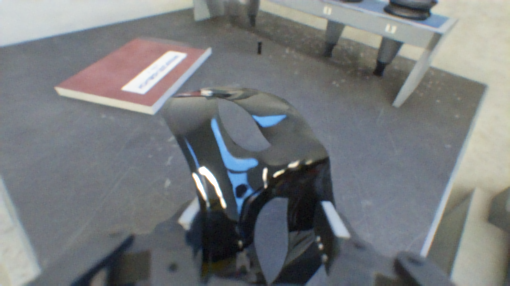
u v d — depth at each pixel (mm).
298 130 145
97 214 212
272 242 203
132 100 316
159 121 307
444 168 277
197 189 115
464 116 356
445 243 503
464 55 443
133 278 90
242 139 292
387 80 423
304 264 147
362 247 89
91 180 237
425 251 209
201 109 137
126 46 433
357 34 553
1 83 348
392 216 228
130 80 351
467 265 396
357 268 72
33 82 354
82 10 509
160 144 278
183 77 375
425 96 391
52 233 198
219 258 114
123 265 88
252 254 119
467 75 455
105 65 379
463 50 440
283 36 546
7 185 228
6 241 243
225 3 710
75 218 208
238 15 636
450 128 332
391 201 240
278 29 577
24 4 442
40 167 245
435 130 327
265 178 128
